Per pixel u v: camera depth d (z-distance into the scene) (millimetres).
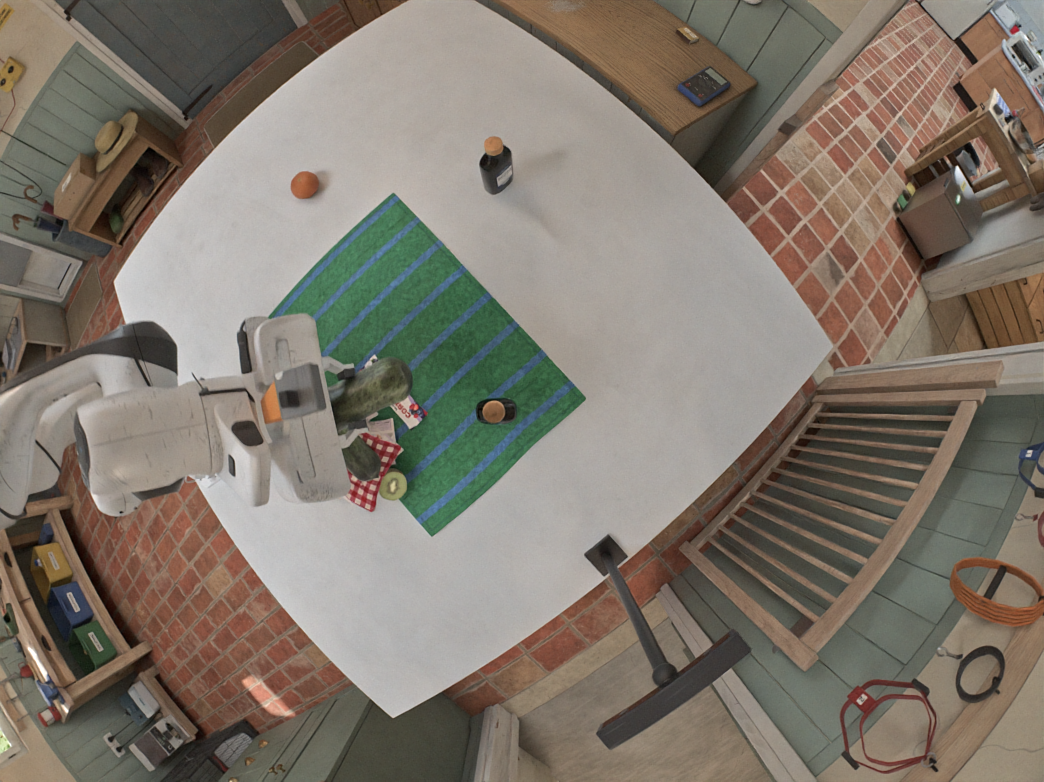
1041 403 462
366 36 763
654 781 1490
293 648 1512
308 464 374
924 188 1430
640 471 734
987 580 421
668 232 747
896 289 1565
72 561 1279
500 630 725
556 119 754
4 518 137
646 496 733
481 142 752
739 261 745
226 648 1508
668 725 1503
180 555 1522
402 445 731
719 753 1494
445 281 739
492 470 730
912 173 1529
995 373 606
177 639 1505
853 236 1571
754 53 709
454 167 750
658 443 735
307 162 752
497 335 736
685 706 1506
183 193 752
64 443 326
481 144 752
